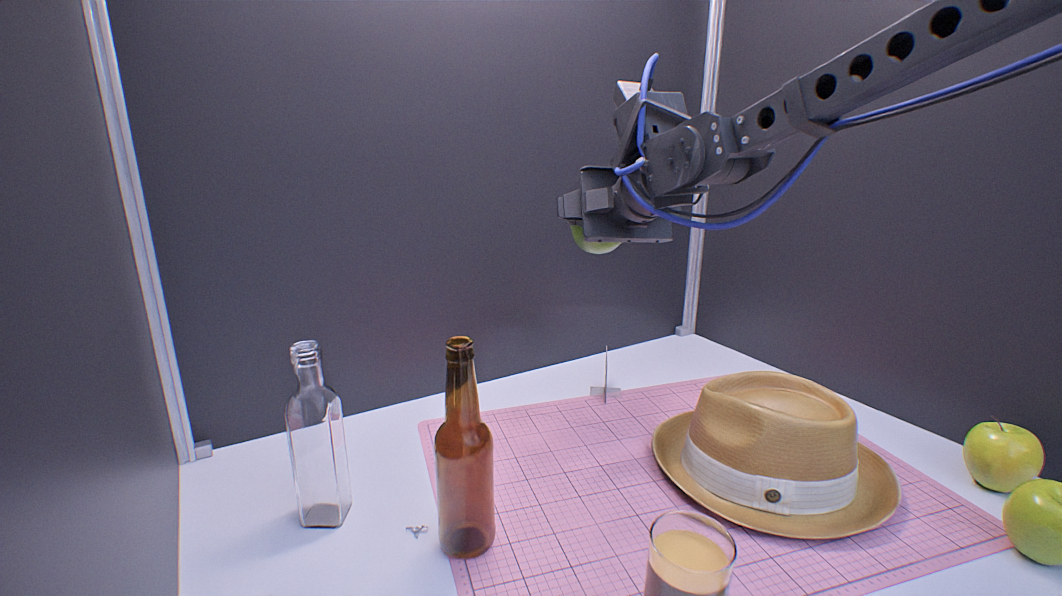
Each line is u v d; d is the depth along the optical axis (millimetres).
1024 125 660
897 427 817
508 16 817
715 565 405
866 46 372
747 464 634
